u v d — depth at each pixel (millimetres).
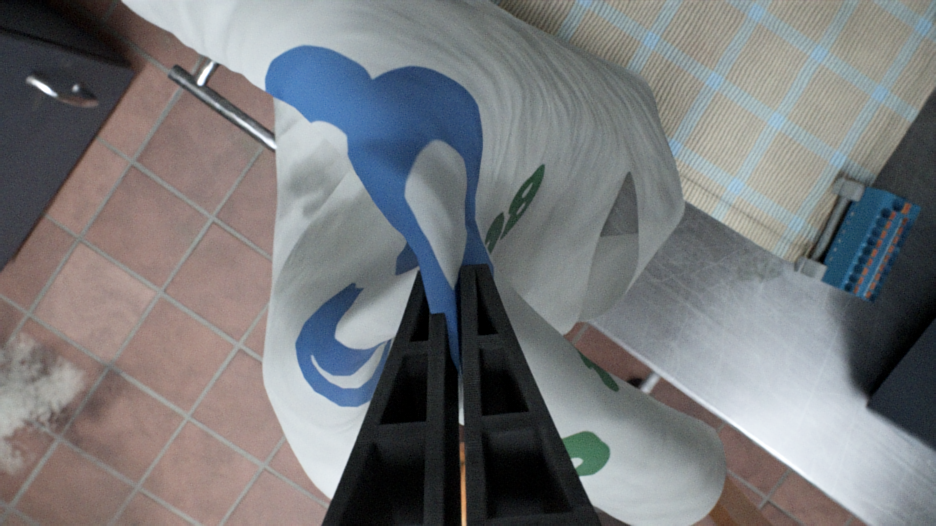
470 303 106
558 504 86
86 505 1392
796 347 519
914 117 496
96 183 1315
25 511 1392
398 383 97
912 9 486
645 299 508
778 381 522
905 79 492
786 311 515
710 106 488
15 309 1339
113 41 1283
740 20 481
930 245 514
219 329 1364
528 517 79
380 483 92
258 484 1407
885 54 489
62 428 1373
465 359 98
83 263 1333
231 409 1385
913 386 485
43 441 1375
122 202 1322
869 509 539
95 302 1344
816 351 520
